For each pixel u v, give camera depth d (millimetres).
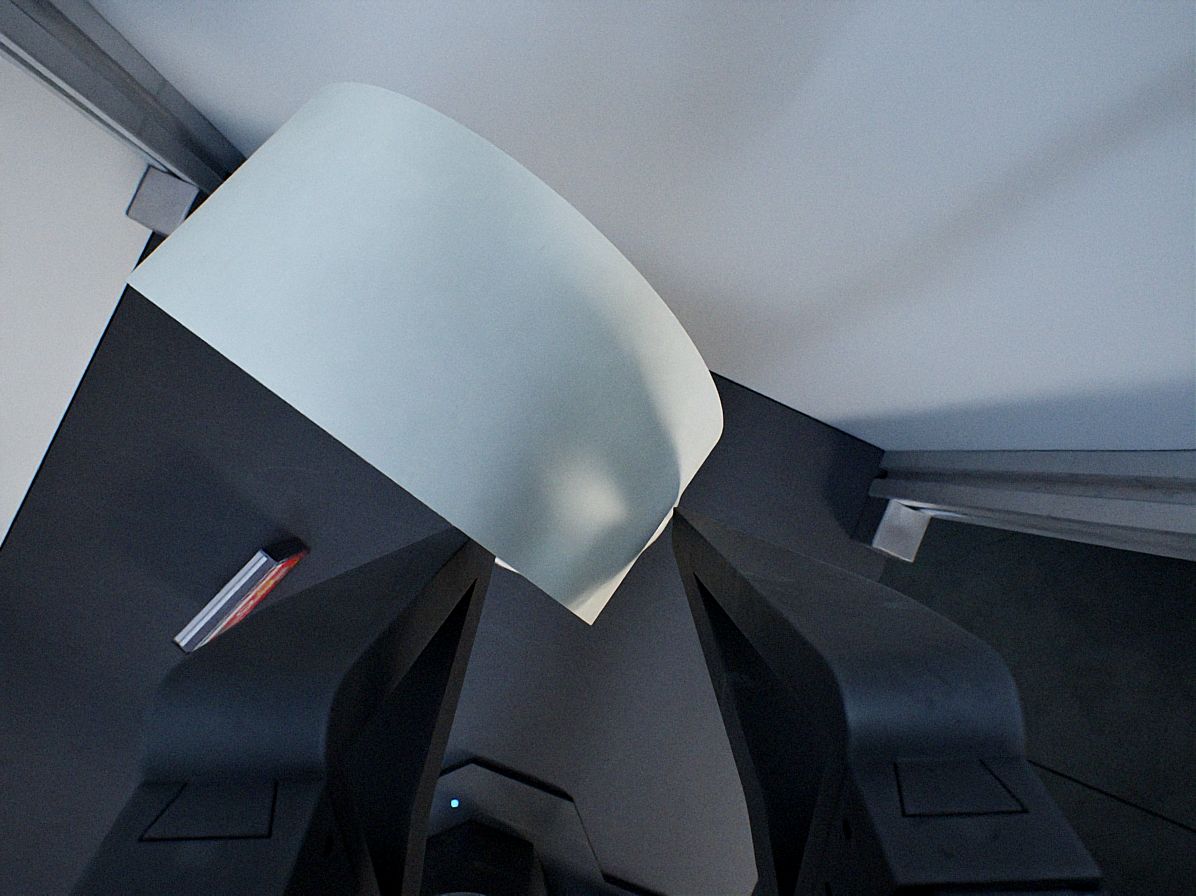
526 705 507
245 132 426
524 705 507
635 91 202
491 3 190
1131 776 1352
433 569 104
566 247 101
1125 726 1352
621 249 342
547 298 100
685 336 114
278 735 67
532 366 99
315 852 65
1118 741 1350
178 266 101
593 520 111
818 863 78
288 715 67
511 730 506
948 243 210
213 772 67
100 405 483
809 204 222
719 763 520
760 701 108
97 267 451
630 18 171
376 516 499
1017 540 1337
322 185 100
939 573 1321
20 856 473
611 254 104
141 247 483
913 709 69
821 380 419
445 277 96
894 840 62
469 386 95
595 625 513
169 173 458
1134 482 308
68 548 479
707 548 118
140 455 485
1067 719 1341
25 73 345
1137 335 215
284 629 81
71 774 477
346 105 108
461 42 216
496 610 506
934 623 80
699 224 273
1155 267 179
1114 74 129
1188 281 179
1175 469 286
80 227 423
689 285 351
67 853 476
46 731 476
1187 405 247
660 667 517
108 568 481
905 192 194
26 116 357
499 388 97
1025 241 192
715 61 174
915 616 82
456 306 96
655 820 515
